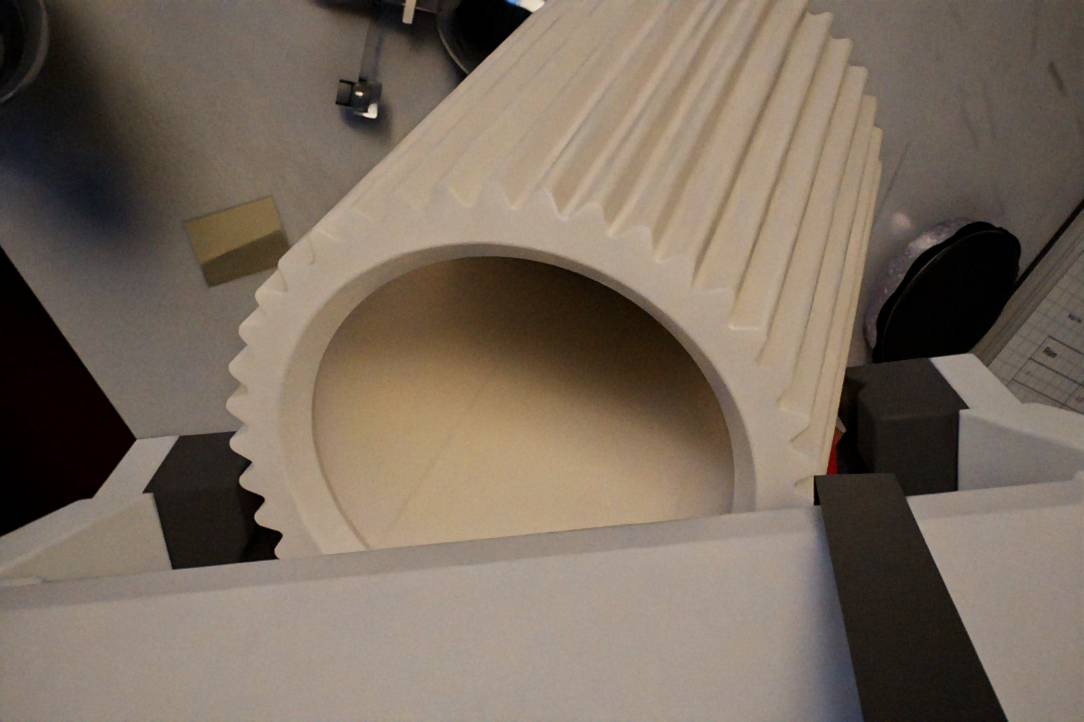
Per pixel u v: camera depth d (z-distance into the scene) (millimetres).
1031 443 111
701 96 130
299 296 109
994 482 116
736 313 103
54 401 1323
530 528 140
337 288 108
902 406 120
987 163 366
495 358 163
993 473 116
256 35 275
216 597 81
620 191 104
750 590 75
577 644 72
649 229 98
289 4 274
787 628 71
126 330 306
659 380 172
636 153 110
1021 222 384
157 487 121
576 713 66
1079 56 354
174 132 281
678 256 99
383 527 129
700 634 72
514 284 177
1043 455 110
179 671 74
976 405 118
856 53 329
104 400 1342
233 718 69
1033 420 113
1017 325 397
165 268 300
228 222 298
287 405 116
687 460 146
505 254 105
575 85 123
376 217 105
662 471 147
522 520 141
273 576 84
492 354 163
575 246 100
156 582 85
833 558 70
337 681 71
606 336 184
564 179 102
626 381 173
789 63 160
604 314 189
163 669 74
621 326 188
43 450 1353
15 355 1279
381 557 85
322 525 122
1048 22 344
